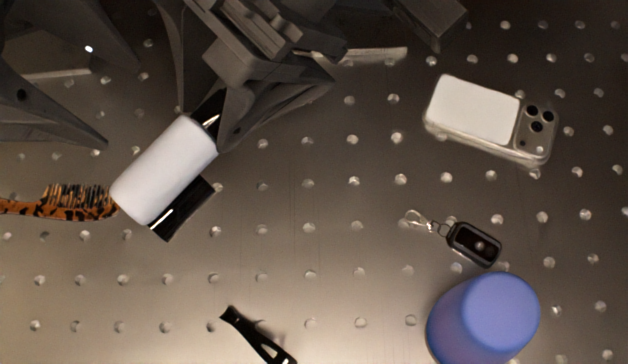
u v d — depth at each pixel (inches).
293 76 10.31
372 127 25.45
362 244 23.50
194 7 9.00
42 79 27.56
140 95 26.79
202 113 13.16
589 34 26.76
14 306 23.26
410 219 23.78
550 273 22.56
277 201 24.41
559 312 22.15
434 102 25.36
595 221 23.24
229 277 23.29
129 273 23.57
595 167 24.15
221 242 23.87
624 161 24.17
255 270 23.35
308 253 23.49
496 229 23.40
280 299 22.85
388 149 25.01
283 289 22.99
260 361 21.97
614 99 25.35
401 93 26.02
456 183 24.25
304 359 21.91
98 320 22.88
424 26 12.61
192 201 14.34
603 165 24.16
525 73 26.09
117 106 26.65
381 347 21.92
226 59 8.93
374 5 26.90
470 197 23.98
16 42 28.01
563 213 23.47
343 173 24.71
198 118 13.12
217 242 23.88
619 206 23.41
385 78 26.36
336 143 25.26
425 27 12.61
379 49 26.46
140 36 28.12
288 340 22.22
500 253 23.01
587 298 22.07
